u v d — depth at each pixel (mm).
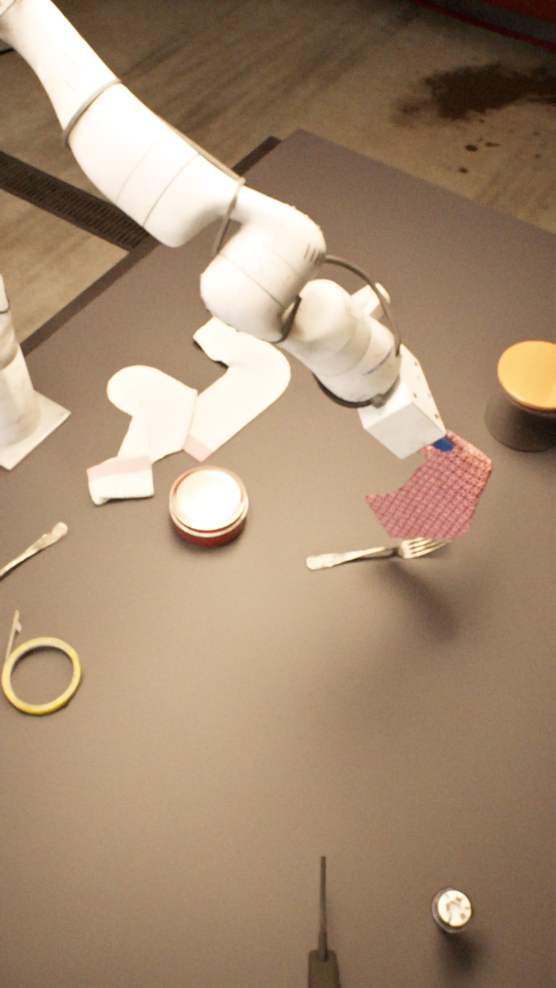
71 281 2772
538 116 3358
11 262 2818
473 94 3436
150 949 877
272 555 1144
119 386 1302
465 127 3305
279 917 896
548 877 923
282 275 665
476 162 3179
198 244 1497
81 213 2968
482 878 921
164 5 3789
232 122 3293
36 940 879
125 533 1159
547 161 3192
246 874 919
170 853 929
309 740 1003
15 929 885
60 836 937
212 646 1068
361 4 3829
